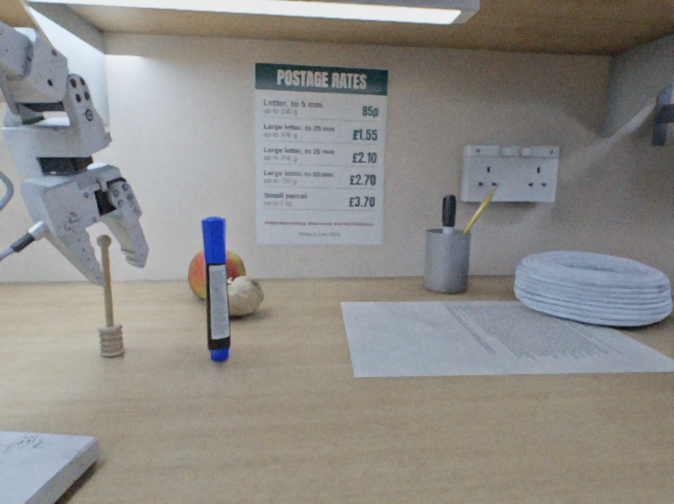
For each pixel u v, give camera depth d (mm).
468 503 215
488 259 720
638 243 746
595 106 694
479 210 596
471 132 679
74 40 518
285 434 271
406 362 377
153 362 372
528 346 416
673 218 745
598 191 721
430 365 372
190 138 633
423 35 590
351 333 445
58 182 309
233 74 624
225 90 626
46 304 531
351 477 233
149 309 517
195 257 549
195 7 433
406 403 310
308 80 635
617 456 253
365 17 454
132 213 361
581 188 716
